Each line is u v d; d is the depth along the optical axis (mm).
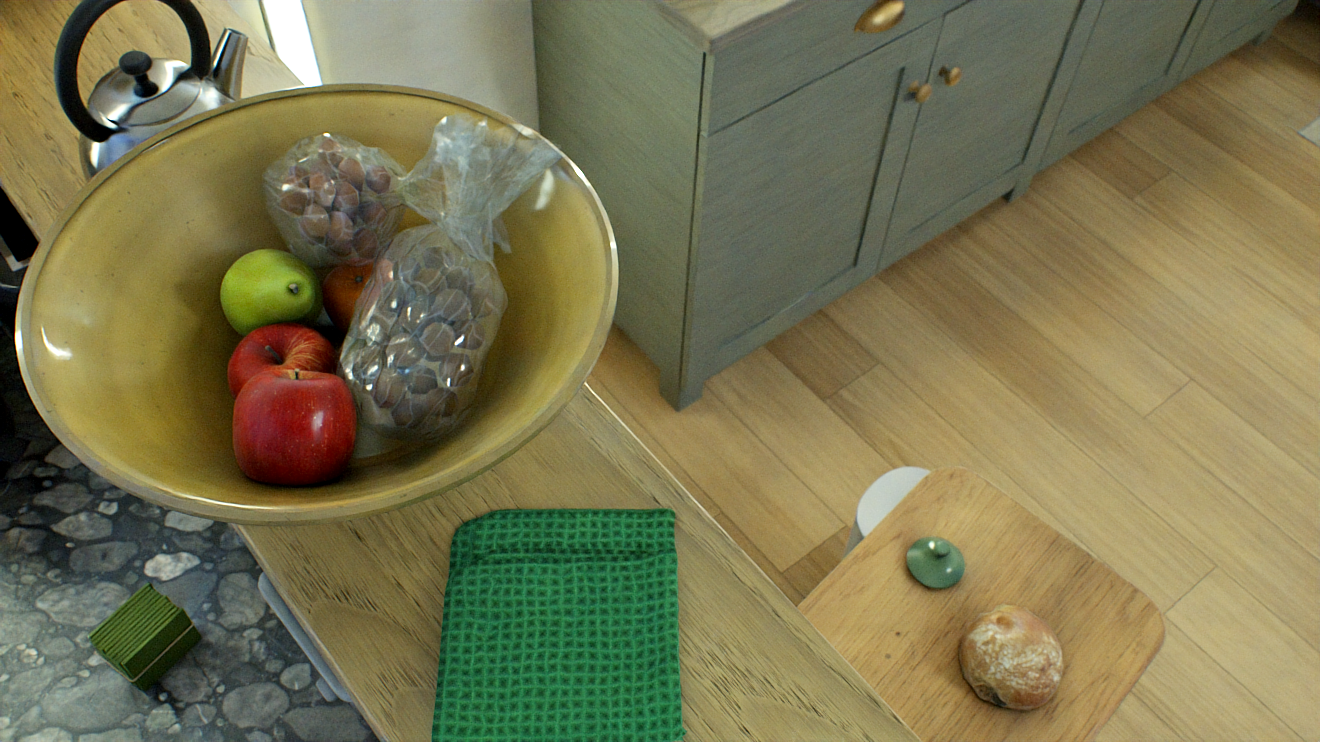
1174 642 2072
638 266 2107
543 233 860
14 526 1096
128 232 829
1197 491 2263
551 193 858
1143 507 2235
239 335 875
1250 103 2962
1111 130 2874
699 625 781
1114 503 2237
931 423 2326
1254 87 3001
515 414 756
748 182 1886
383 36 1785
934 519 1291
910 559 1247
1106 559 2164
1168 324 2512
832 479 2237
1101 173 2781
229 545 1096
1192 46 2738
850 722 747
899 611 1224
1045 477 2264
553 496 834
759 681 760
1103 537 2192
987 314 2502
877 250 2357
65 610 1050
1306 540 2211
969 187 2466
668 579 780
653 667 748
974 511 1300
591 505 831
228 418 827
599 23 1790
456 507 825
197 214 865
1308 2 3232
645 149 1874
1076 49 2336
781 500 2204
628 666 750
